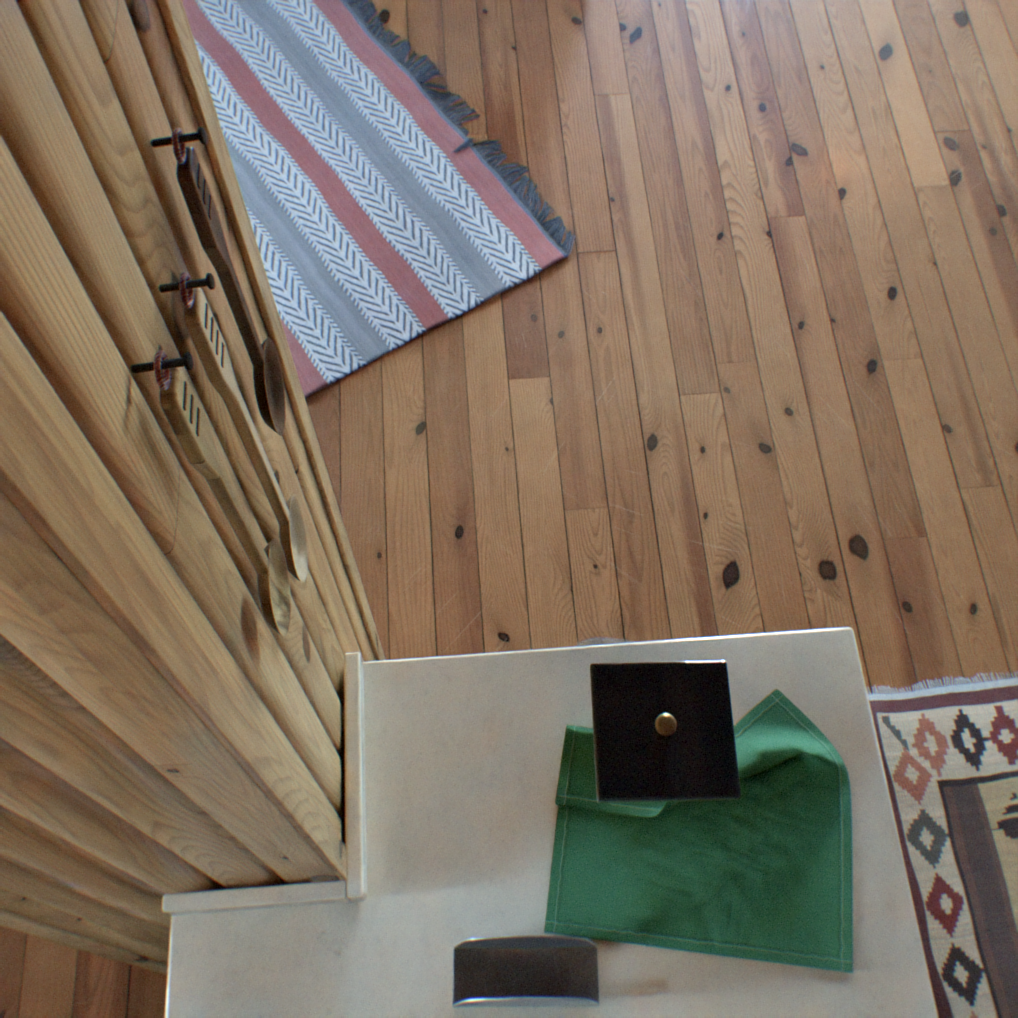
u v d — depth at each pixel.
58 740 0.625
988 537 2.253
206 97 0.687
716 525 2.262
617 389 2.401
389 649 2.151
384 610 2.180
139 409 0.523
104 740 0.635
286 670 0.859
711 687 1.009
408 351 2.442
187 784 0.733
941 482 2.307
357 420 2.366
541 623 2.169
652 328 2.471
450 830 1.124
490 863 1.110
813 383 2.410
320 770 0.996
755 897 1.095
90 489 0.449
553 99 2.767
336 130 2.713
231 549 0.706
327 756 1.039
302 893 1.068
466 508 2.276
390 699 1.182
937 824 2.001
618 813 1.129
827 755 1.147
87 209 0.468
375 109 2.743
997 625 2.171
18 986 1.884
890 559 2.231
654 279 2.529
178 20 0.628
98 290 0.478
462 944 1.041
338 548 1.223
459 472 2.312
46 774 0.694
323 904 1.092
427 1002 1.055
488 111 2.749
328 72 2.798
